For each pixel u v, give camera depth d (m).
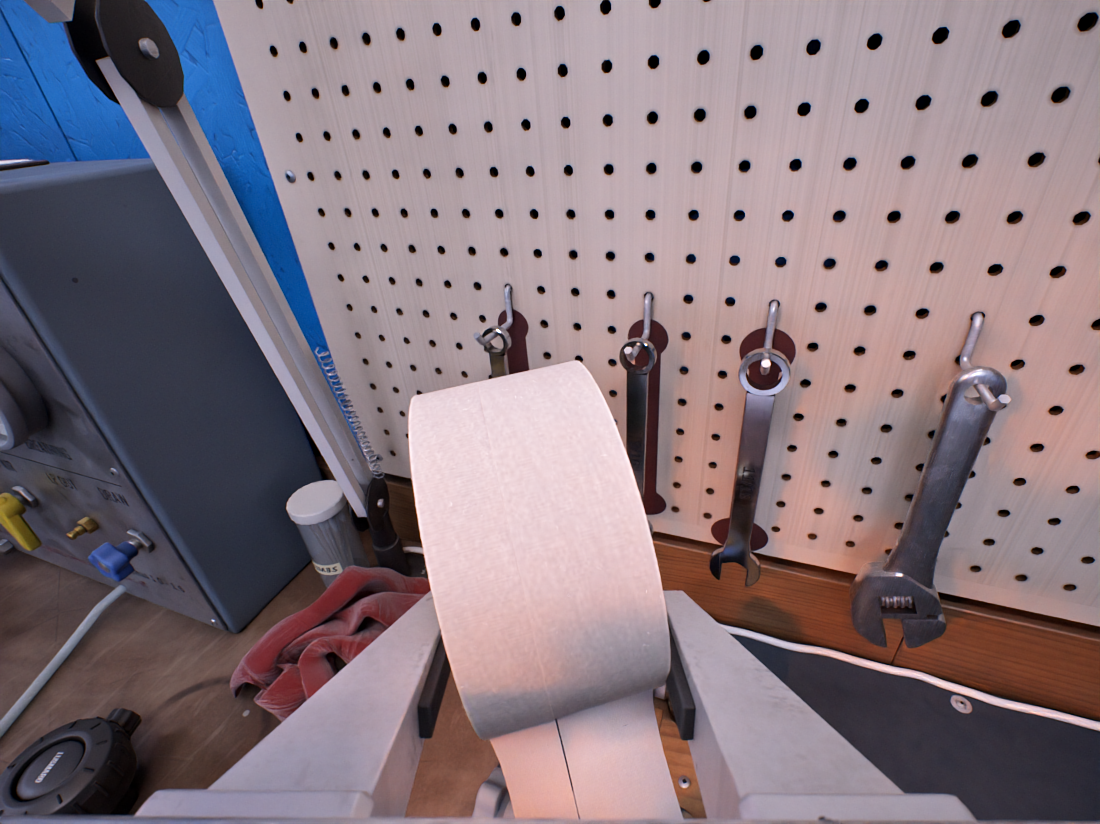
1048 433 0.298
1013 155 0.243
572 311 0.368
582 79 0.291
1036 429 0.300
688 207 0.305
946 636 0.399
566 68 0.315
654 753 0.118
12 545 0.616
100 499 0.445
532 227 0.347
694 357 0.353
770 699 0.080
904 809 0.059
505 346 0.366
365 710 0.077
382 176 0.367
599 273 0.346
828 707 0.410
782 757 0.069
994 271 0.290
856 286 0.295
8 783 0.346
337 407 0.425
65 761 0.356
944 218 0.264
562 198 0.329
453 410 0.096
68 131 0.493
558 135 0.311
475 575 0.081
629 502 0.085
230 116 0.419
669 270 0.328
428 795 0.381
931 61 0.237
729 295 0.323
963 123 0.243
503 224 0.353
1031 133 0.237
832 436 0.346
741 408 0.360
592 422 0.091
